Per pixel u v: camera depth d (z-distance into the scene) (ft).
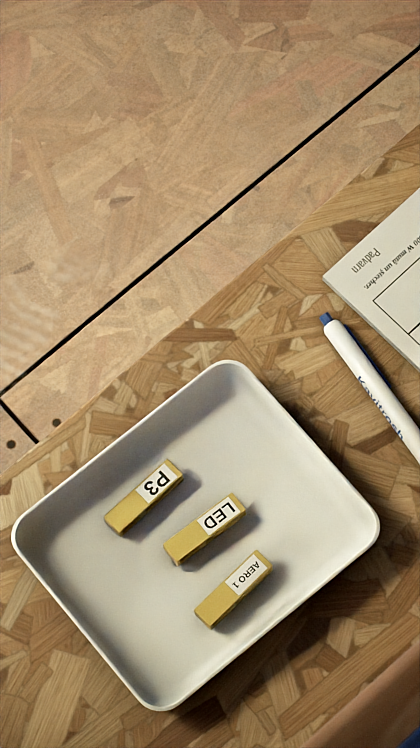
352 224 3.843
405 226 3.818
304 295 3.800
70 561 3.638
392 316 3.760
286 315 3.788
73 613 3.563
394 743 0.778
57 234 6.642
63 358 6.502
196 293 6.561
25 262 6.613
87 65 6.840
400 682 0.786
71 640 3.600
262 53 6.836
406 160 3.883
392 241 3.809
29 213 6.669
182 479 3.671
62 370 6.489
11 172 6.719
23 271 6.603
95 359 6.498
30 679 3.579
